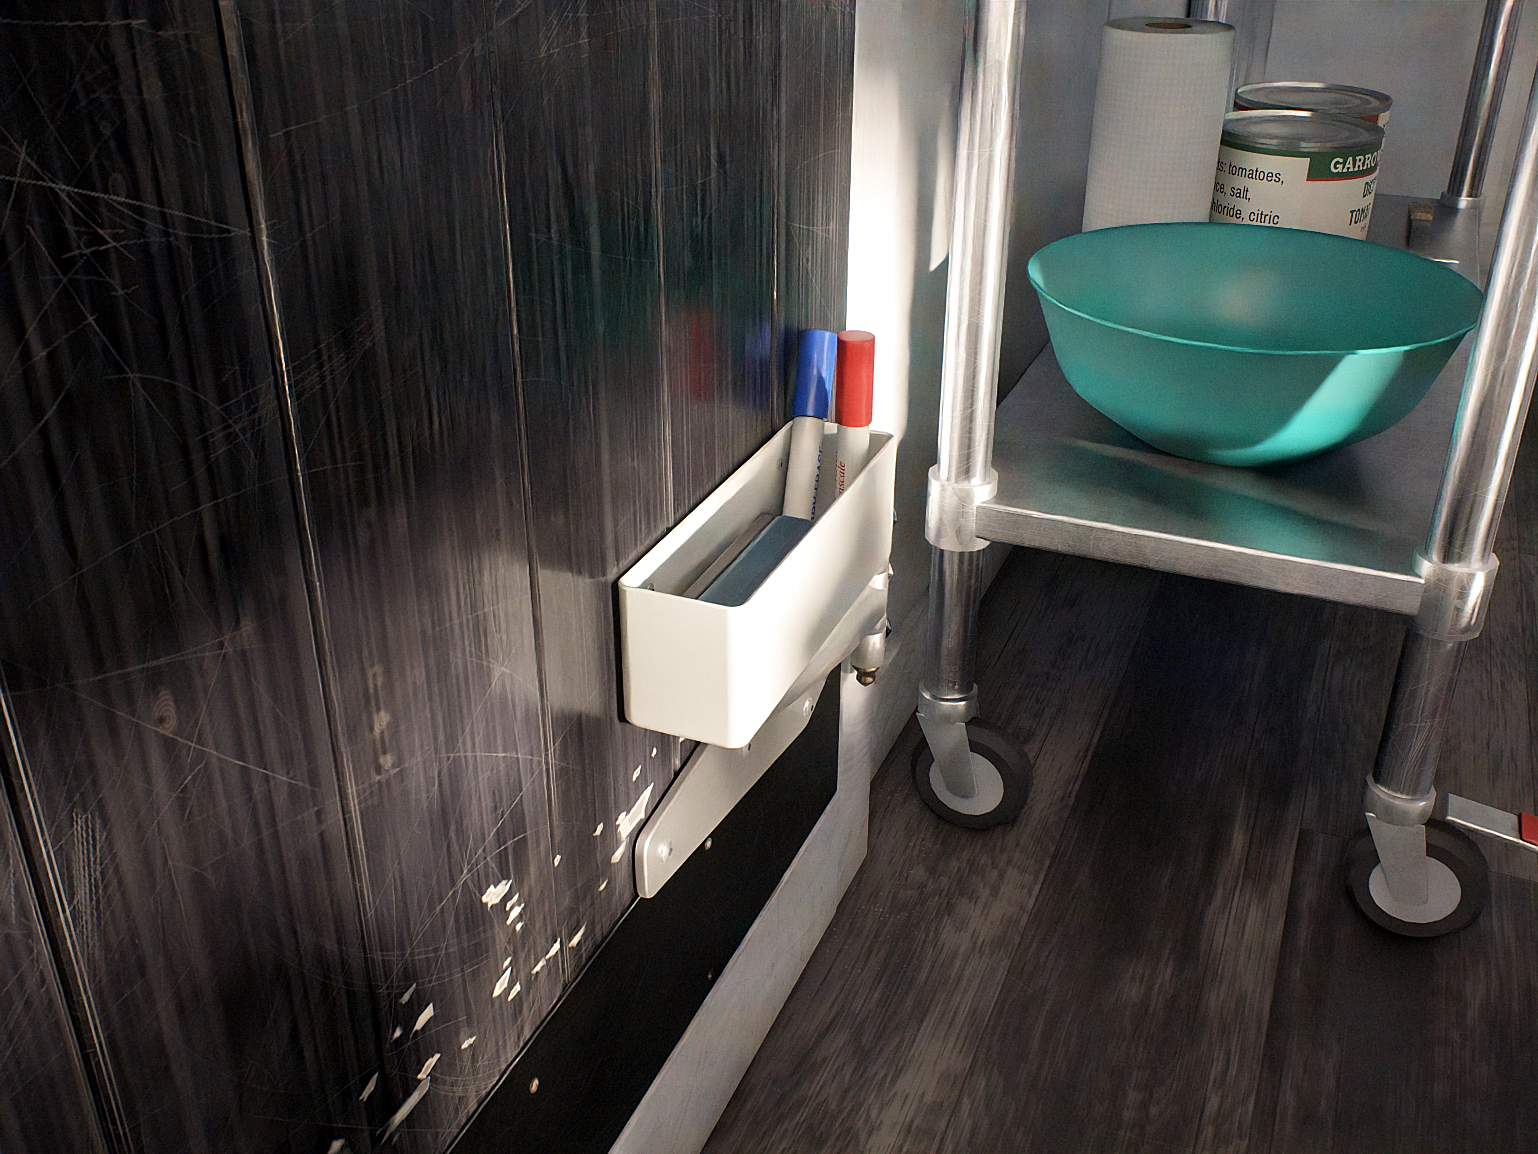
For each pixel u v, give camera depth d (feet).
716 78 2.230
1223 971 3.573
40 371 1.179
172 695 1.384
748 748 2.798
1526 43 6.901
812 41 2.549
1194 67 4.247
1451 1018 3.439
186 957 1.470
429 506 1.722
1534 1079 3.277
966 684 3.855
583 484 2.069
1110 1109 3.199
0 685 1.200
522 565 1.949
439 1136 2.022
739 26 2.272
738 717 2.223
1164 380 3.501
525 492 1.935
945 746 3.923
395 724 1.739
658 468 2.288
